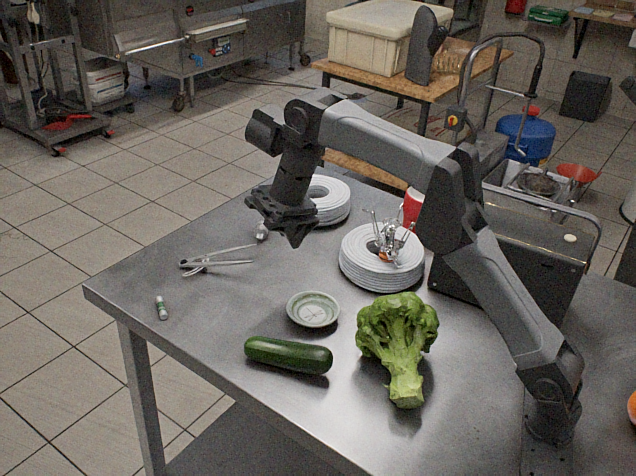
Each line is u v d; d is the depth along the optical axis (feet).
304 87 15.017
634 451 2.732
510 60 15.560
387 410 2.853
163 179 10.628
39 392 6.464
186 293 3.503
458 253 2.489
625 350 3.299
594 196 10.989
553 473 2.571
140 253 3.813
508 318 2.529
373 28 8.530
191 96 13.351
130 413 6.295
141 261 3.742
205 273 3.675
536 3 14.554
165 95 14.080
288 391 2.919
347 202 4.216
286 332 3.271
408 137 2.481
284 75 15.779
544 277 3.202
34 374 6.674
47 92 12.208
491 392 2.986
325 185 4.363
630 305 3.640
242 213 4.292
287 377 2.995
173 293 3.497
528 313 2.503
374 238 3.817
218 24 13.009
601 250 9.465
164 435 6.088
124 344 3.822
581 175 10.606
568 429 2.630
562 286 3.173
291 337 3.240
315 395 2.907
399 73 9.052
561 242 3.221
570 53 14.595
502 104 14.831
